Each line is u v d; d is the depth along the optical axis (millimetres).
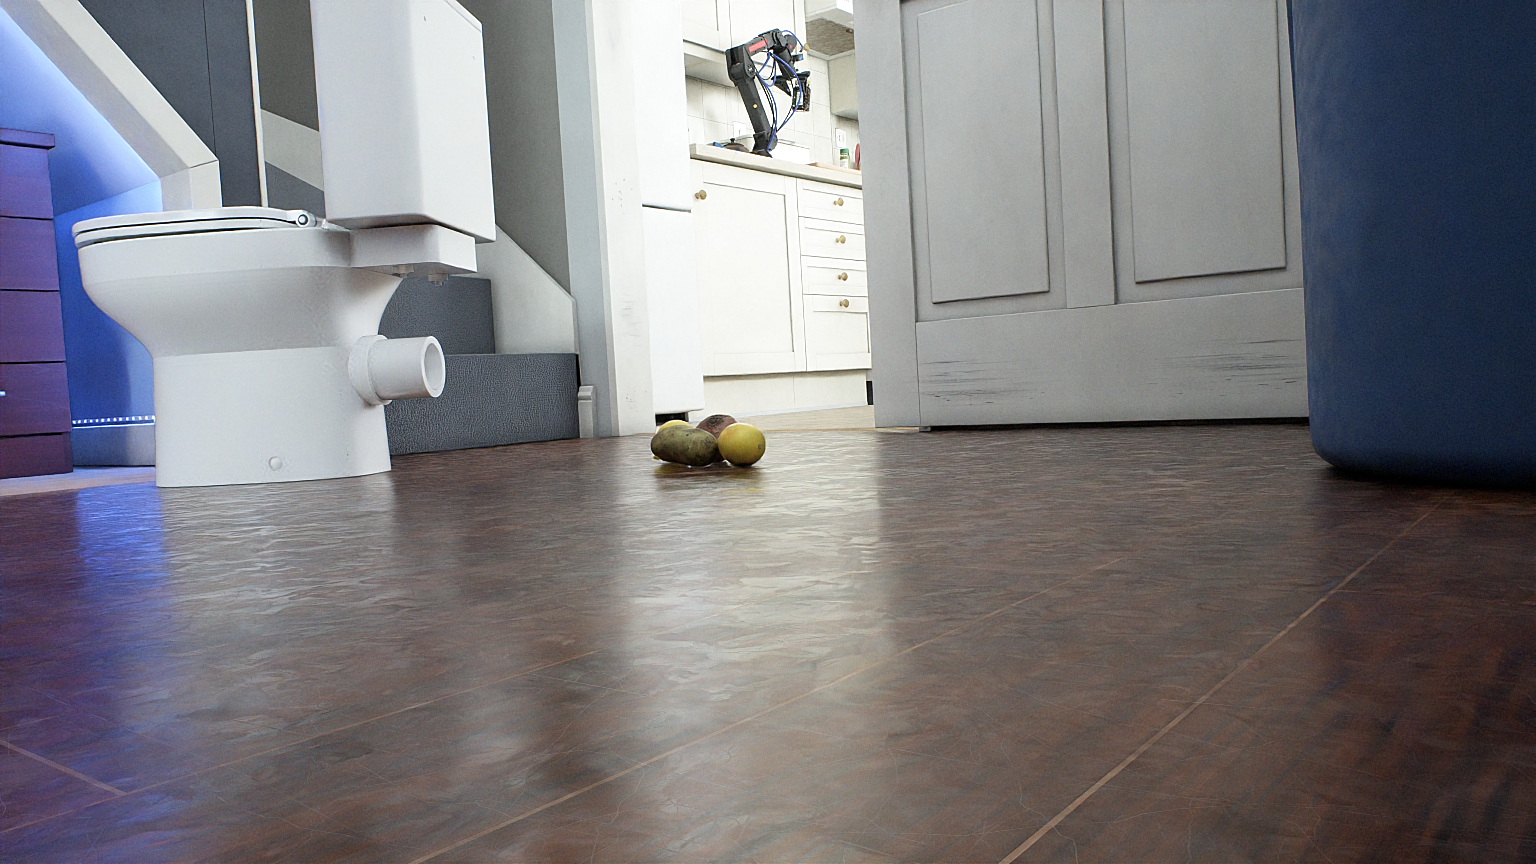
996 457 1491
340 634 578
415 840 300
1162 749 337
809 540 820
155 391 1888
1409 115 907
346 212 1723
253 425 1828
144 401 2483
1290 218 1826
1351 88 965
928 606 564
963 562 687
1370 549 652
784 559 739
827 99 5327
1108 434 1835
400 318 2797
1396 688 384
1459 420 889
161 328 1814
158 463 1886
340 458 1849
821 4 4623
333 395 1846
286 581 767
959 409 2211
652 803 317
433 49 1801
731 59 4127
